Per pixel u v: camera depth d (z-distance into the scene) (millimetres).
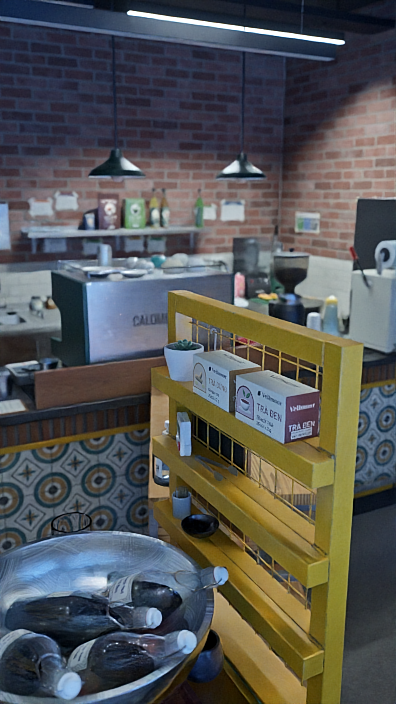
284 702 1089
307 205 5239
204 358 1160
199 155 5113
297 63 5154
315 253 5217
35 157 4527
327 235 5059
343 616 993
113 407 2632
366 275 3410
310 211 5213
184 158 5058
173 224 5123
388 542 3289
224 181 5272
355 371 893
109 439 2724
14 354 4104
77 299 2640
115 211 4752
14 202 4524
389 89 4325
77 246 4808
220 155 5199
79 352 2700
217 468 1256
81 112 4608
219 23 3728
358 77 4572
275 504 1113
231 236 5417
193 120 5026
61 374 2517
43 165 4563
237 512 1104
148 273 2850
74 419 2631
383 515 3562
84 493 2724
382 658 2476
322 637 990
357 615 2723
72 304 2712
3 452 2507
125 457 2780
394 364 3431
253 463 1857
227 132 5188
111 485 2777
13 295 4661
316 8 3918
